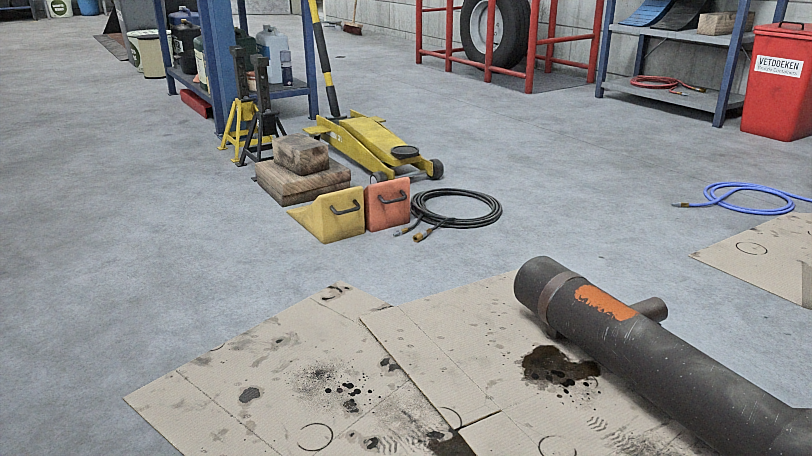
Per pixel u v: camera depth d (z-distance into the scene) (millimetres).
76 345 1375
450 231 1900
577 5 3905
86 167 2484
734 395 977
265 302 1533
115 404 1196
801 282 1590
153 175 2390
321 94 3653
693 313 1469
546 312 1313
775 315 1458
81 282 1633
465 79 4015
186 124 3068
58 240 1868
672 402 1046
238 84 2513
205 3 2643
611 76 3808
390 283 1613
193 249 1804
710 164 2446
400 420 1142
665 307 1294
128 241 1857
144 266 1711
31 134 2930
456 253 1765
